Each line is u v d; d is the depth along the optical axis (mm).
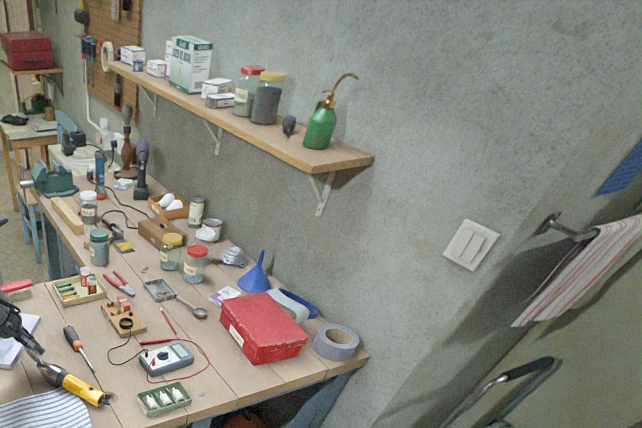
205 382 1133
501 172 816
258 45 1269
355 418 1336
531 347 1222
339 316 1279
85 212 1708
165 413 1058
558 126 726
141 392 1077
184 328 1290
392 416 1300
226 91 1376
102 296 1384
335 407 1402
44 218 2113
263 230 1479
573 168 747
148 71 1625
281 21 1172
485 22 775
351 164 1023
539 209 798
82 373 1153
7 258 3309
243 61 1341
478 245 873
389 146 998
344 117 1081
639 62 628
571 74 695
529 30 725
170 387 1109
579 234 793
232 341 1250
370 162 1041
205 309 1327
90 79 2414
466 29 803
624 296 1019
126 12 1857
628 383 1056
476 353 1196
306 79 1151
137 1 1755
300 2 1103
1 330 971
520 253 889
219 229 1612
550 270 1000
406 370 1124
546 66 719
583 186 800
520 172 790
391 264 1078
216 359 1196
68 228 1727
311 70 1130
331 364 1185
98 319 1317
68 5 2453
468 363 1227
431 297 1008
